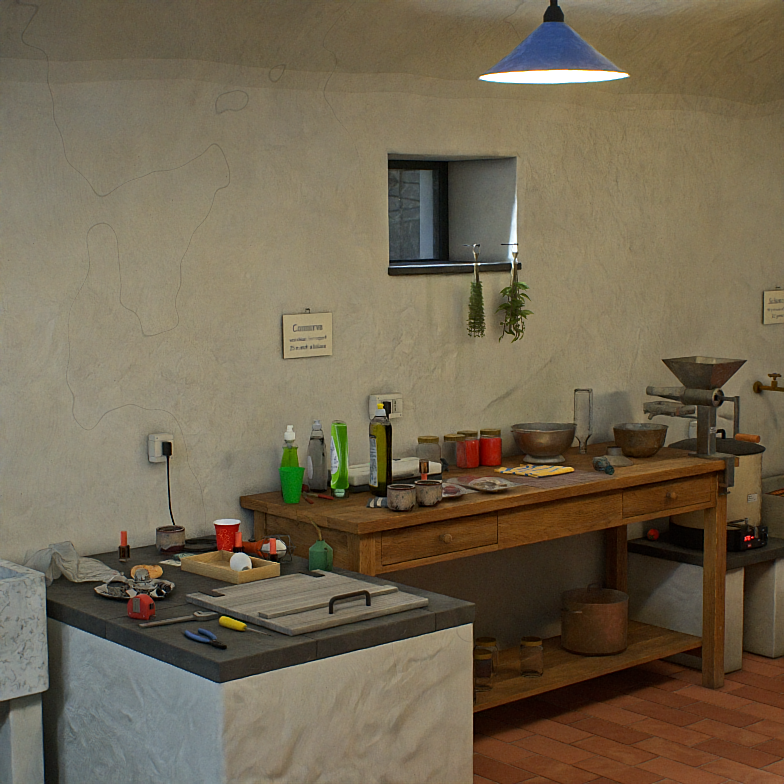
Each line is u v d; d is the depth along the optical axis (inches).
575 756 200.09
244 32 186.69
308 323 201.73
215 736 140.45
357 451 209.29
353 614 152.26
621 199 239.48
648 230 244.20
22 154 174.13
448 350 218.55
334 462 194.01
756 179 261.00
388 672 152.38
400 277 211.91
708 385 222.83
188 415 191.29
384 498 191.24
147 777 150.14
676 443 243.60
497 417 225.90
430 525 188.66
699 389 225.08
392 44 201.54
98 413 183.12
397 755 154.05
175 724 145.48
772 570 241.57
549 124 227.95
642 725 211.98
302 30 190.78
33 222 175.69
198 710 142.26
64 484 180.96
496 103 220.28
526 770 195.28
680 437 253.50
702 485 222.33
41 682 156.55
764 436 268.10
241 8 182.77
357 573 173.12
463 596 224.34
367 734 151.26
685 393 226.51
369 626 150.79
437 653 156.47
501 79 128.31
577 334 235.44
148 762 149.77
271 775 143.98
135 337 185.53
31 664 155.65
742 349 262.15
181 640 146.34
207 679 140.73
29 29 169.43
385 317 210.56
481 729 210.76
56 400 179.39
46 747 165.63
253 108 193.82
